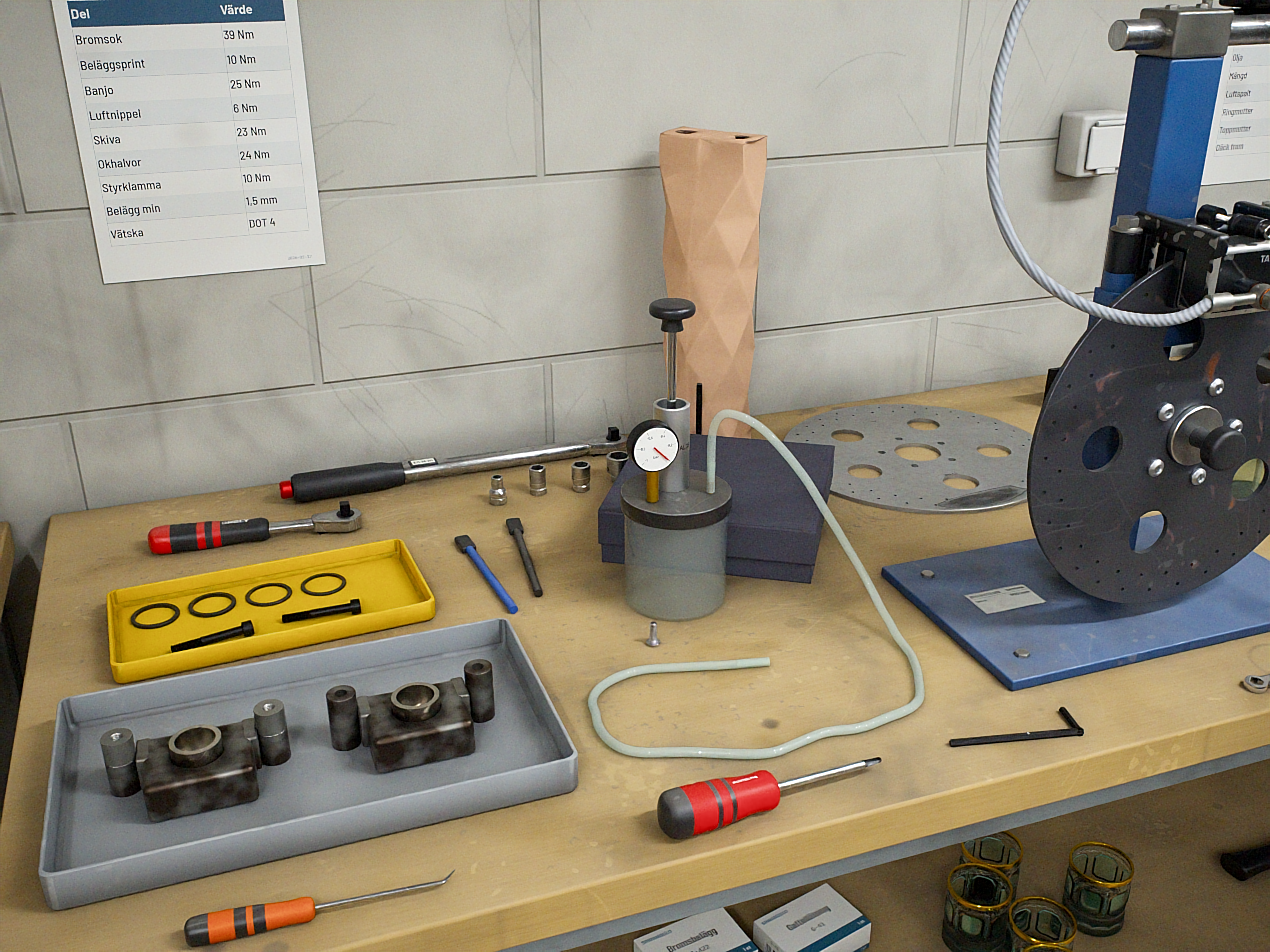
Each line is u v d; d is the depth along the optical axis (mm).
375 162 1238
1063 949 1546
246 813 831
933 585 1096
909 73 1399
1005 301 1566
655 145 1330
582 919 783
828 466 1223
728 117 1346
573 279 1357
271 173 1206
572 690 968
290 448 1323
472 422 1382
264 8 1148
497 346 1358
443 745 873
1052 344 1618
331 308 1280
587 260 1354
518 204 1304
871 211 1451
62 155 1141
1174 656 1007
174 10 1124
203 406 1274
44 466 1243
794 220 1421
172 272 1211
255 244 1227
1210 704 946
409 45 1206
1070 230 1558
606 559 1158
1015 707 944
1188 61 911
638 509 1027
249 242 1224
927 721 928
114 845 803
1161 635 1018
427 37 1209
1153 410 949
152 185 1174
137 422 1257
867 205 1446
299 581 1122
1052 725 923
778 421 1482
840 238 1451
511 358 1369
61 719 894
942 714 936
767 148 1375
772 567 1122
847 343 1510
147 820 825
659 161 1275
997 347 1590
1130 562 1005
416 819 816
